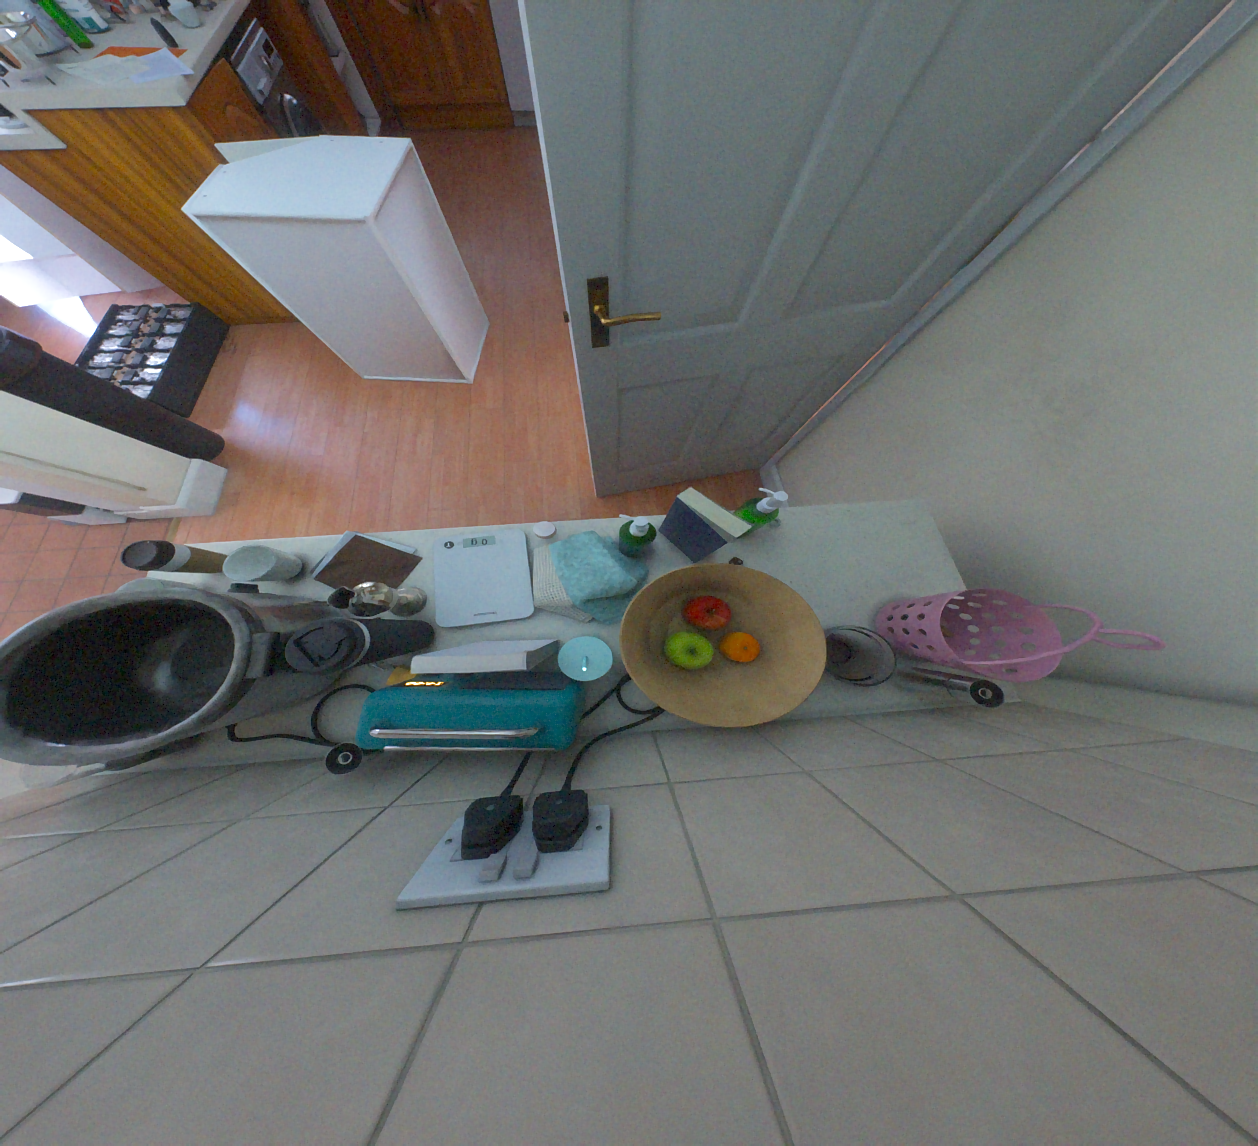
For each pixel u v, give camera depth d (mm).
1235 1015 129
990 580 719
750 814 274
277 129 1517
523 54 2371
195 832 303
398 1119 117
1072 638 600
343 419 1754
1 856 287
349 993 159
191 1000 161
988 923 173
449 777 377
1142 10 394
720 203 495
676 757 388
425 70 2411
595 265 543
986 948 160
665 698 423
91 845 294
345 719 486
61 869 265
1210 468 446
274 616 408
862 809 270
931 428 807
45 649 373
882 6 348
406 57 2350
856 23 359
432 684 394
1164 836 220
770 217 531
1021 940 162
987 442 695
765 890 200
